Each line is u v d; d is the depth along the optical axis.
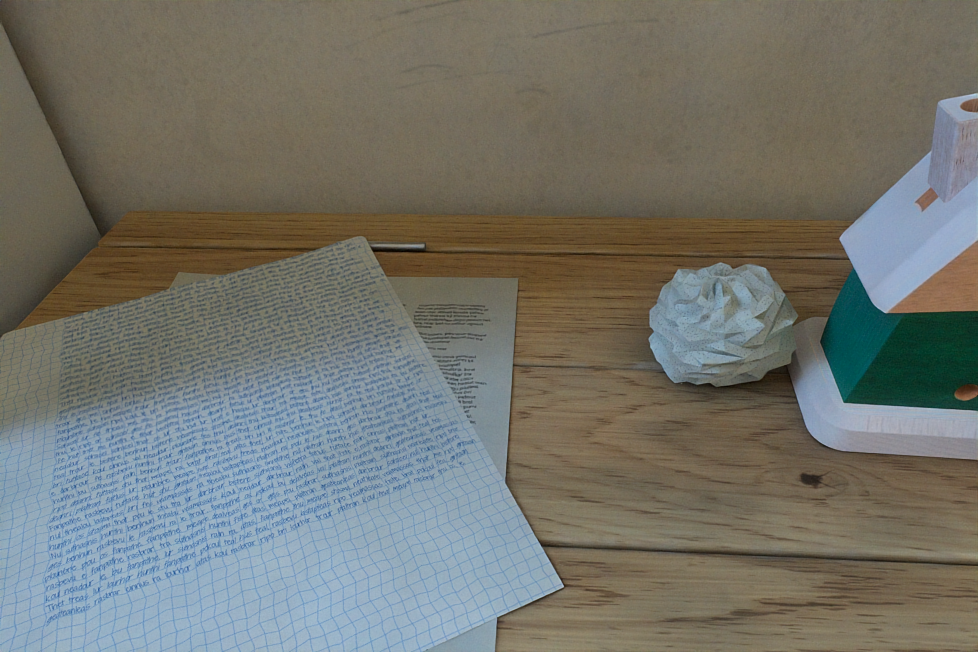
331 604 0.258
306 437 0.322
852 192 0.478
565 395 0.343
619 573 0.267
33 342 0.383
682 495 0.295
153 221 0.485
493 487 0.298
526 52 0.431
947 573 0.265
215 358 0.368
